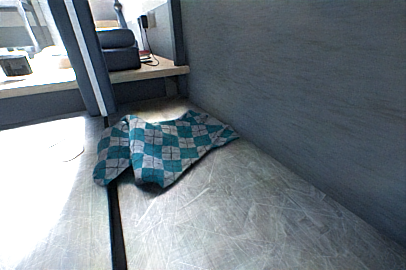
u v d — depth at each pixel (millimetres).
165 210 277
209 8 572
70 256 225
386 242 224
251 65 470
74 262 219
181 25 745
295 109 386
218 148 418
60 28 480
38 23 1979
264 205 278
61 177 353
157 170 324
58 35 1821
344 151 319
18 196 315
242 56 492
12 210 289
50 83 628
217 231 245
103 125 557
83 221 267
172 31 751
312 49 325
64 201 301
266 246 225
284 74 389
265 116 471
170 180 322
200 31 656
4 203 303
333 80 307
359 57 268
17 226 264
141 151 352
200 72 737
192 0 652
